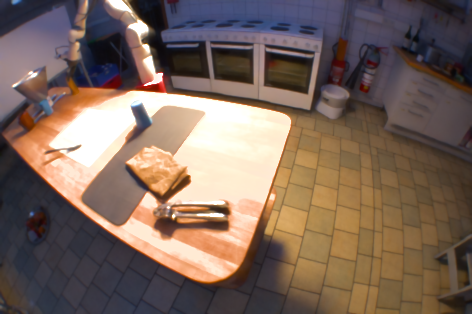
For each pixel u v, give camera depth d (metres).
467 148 1.490
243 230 0.461
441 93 1.305
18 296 0.832
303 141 1.879
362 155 1.731
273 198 1.027
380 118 2.116
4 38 0.781
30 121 0.829
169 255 0.423
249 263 0.815
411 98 1.528
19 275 0.959
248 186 0.543
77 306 0.920
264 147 0.636
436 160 1.631
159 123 0.744
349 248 1.187
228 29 1.775
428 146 1.778
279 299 1.023
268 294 1.048
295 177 1.609
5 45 0.821
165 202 0.518
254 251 0.851
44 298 0.895
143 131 0.719
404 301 0.865
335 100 1.965
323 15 1.789
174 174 0.547
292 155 1.767
